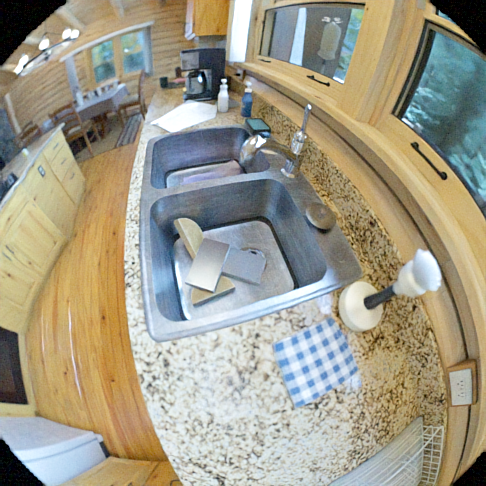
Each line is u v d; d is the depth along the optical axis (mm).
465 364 163
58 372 791
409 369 317
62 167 1146
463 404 118
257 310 378
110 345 1026
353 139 424
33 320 919
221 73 781
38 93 1158
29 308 879
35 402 511
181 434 238
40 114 1648
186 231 587
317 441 244
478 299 149
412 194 275
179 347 328
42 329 916
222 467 206
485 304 142
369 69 238
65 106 1151
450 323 238
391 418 253
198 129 713
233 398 290
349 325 358
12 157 1721
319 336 354
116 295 1210
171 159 776
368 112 347
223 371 315
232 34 577
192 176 806
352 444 230
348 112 372
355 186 460
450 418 137
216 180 549
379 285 431
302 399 288
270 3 397
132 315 345
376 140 319
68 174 1269
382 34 134
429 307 297
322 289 410
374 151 332
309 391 296
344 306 365
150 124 750
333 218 497
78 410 686
